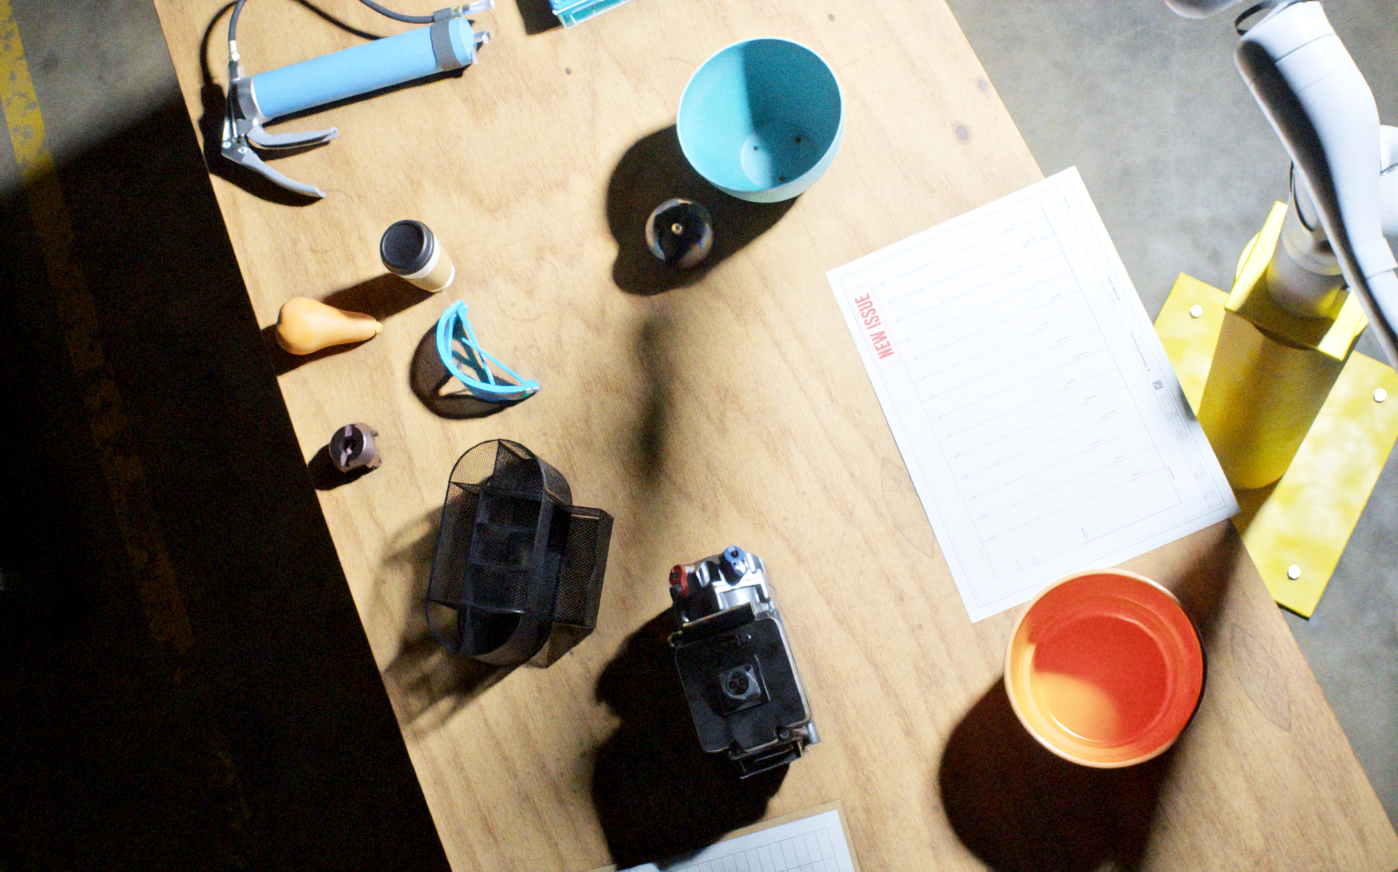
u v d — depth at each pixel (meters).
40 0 3.161
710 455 1.768
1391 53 2.541
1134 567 1.640
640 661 1.725
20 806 2.712
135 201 2.980
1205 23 2.621
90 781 2.695
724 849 1.650
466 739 1.743
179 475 2.809
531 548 1.780
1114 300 1.715
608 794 1.695
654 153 1.877
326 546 2.713
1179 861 1.557
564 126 1.911
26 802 2.711
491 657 1.685
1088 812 1.588
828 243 1.802
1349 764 1.546
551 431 1.814
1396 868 1.512
